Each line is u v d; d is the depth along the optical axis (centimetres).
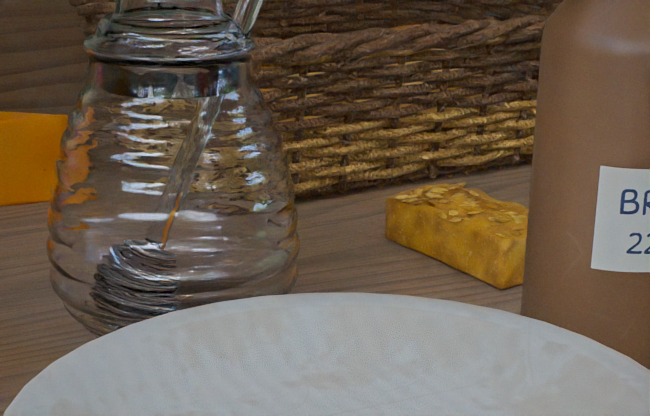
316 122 67.3
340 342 40.7
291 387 38.4
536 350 39.2
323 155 68.7
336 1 88.0
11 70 81.8
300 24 87.3
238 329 40.2
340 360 40.3
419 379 39.2
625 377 36.9
